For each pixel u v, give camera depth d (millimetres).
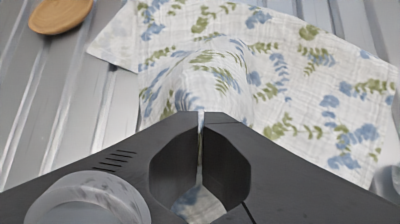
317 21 254
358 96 217
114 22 261
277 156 68
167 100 153
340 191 52
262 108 217
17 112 227
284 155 69
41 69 254
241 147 74
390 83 216
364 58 221
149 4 255
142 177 56
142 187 52
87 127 219
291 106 217
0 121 224
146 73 225
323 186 54
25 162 209
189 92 126
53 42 256
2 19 270
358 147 202
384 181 193
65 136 217
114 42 251
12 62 248
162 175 74
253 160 65
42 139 216
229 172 80
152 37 250
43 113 226
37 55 250
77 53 253
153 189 69
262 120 213
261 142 78
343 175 189
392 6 258
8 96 234
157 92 178
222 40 207
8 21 269
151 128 88
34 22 251
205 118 102
